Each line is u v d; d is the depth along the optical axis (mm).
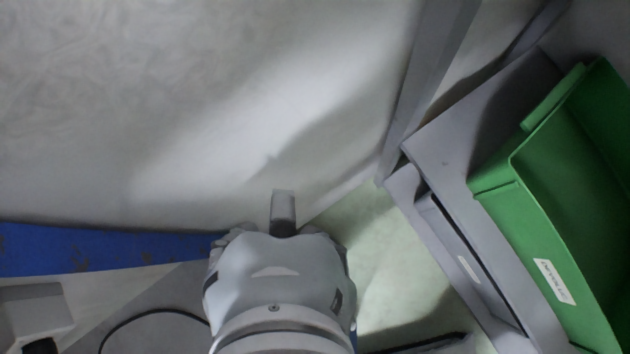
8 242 91
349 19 174
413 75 265
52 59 72
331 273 121
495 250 382
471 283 681
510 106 425
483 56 462
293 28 152
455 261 704
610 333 214
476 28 317
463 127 427
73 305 265
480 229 392
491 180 325
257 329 81
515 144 303
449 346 659
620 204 360
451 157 419
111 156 140
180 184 222
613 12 261
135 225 225
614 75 284
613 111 319
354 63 230
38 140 92
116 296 349
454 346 654
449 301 802
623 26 258
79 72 86
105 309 365
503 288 370
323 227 894
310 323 89
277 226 140
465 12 159
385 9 184
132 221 216
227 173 263
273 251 124
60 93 86
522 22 416
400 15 202
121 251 183
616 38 282
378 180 801
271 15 134
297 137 294
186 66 128
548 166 393
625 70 297
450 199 406
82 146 117
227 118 190
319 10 151
